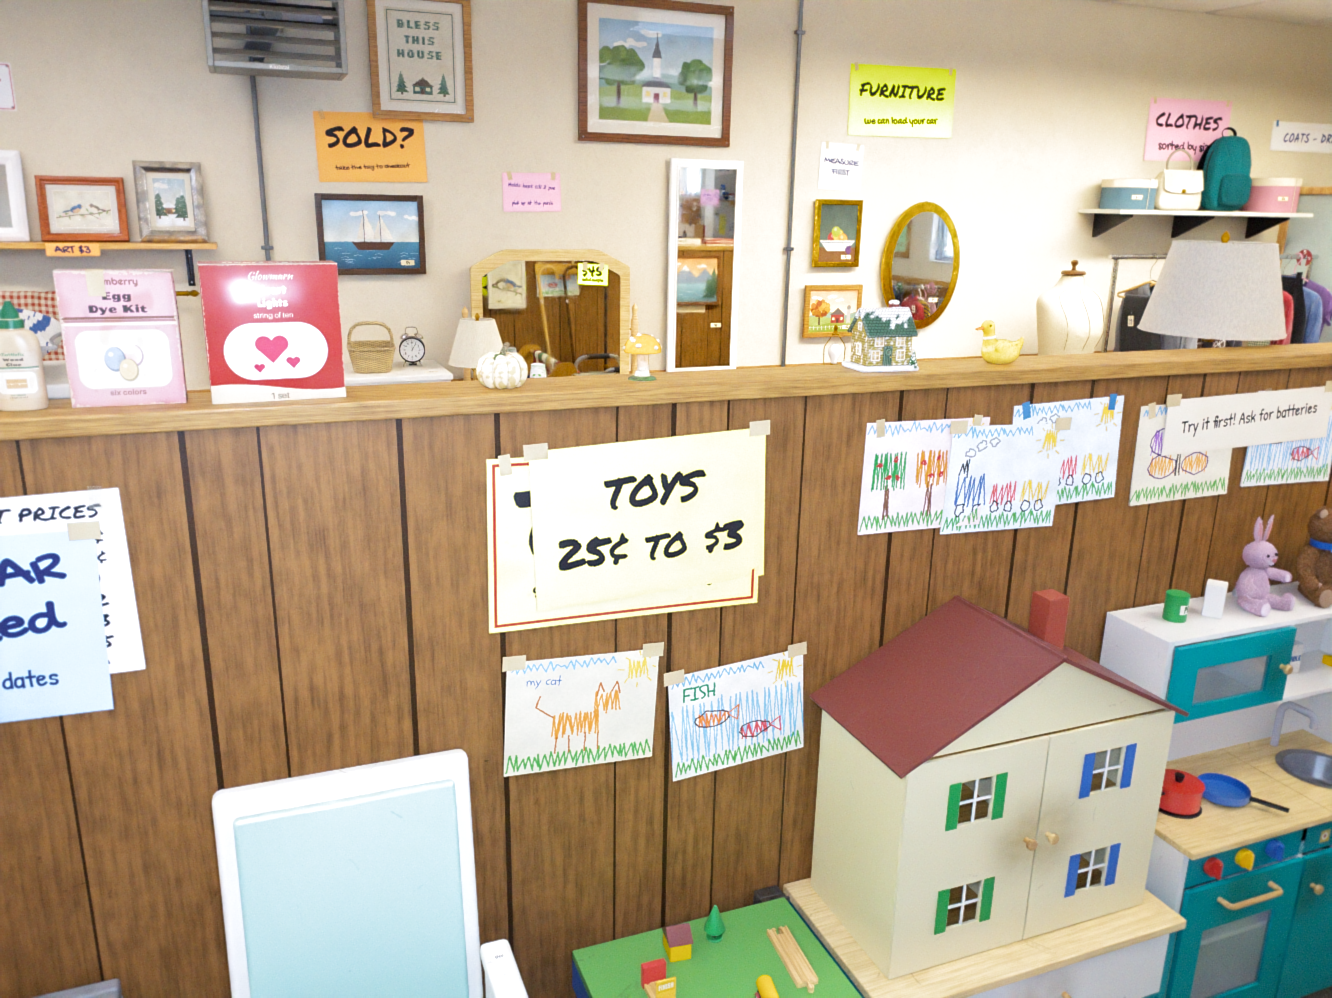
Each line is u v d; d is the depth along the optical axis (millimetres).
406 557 1647
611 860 1952
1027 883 1933
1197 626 2193
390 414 1566
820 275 4757
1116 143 5180
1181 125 5299
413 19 3835
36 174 3535
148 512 1487
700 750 1955
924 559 2042
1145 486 2210
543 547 1725
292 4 3475
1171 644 2115
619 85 4180
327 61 3774
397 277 4065
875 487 1949
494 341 3945
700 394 1751
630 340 1755
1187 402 2188
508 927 1905
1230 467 2296
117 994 1601
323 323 1535
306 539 1581
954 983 1862
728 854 2054
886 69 4607
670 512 1797
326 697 1659
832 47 4486
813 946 1918
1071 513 2155
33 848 1551
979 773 1809
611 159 4256
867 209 4757
